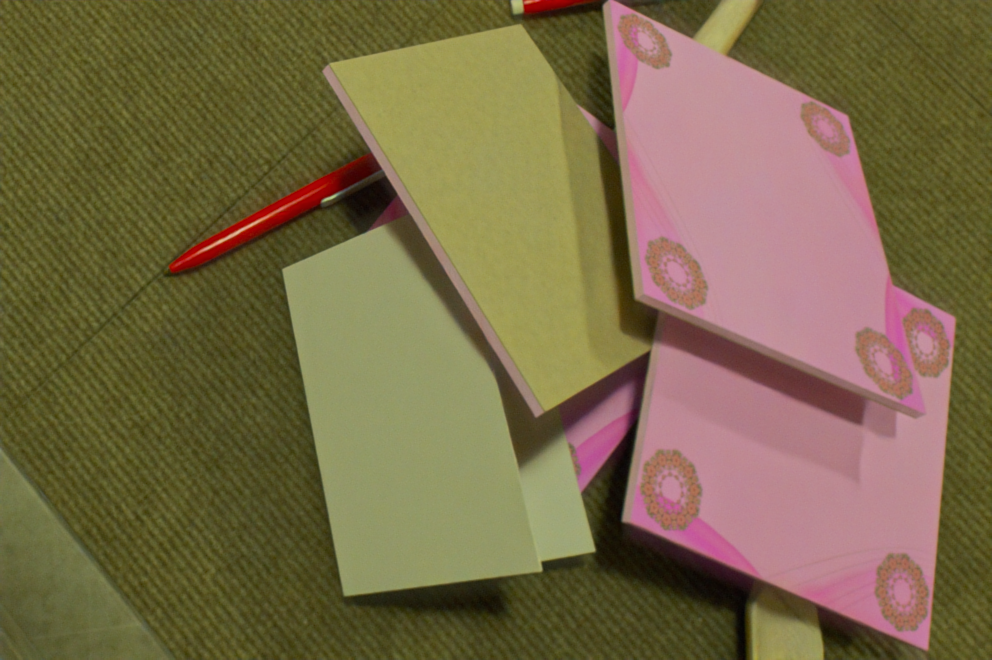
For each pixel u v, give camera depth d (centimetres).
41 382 56.7
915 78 59.8
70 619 47.1
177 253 58.1
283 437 56.1
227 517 55.3
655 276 46.6
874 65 60.0
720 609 54.2
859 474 51.1
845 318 50.2
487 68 55.3
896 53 60.1
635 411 53.2
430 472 49.5
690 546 47.3
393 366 51.5
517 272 48.1
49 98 59.9
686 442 48.4
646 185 49.5
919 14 60.6
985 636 53.8
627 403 53.4
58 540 47.8
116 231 58.3
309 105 59.7
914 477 52.1
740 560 48.0
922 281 57.5
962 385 56.4
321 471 54.4
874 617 49.6
